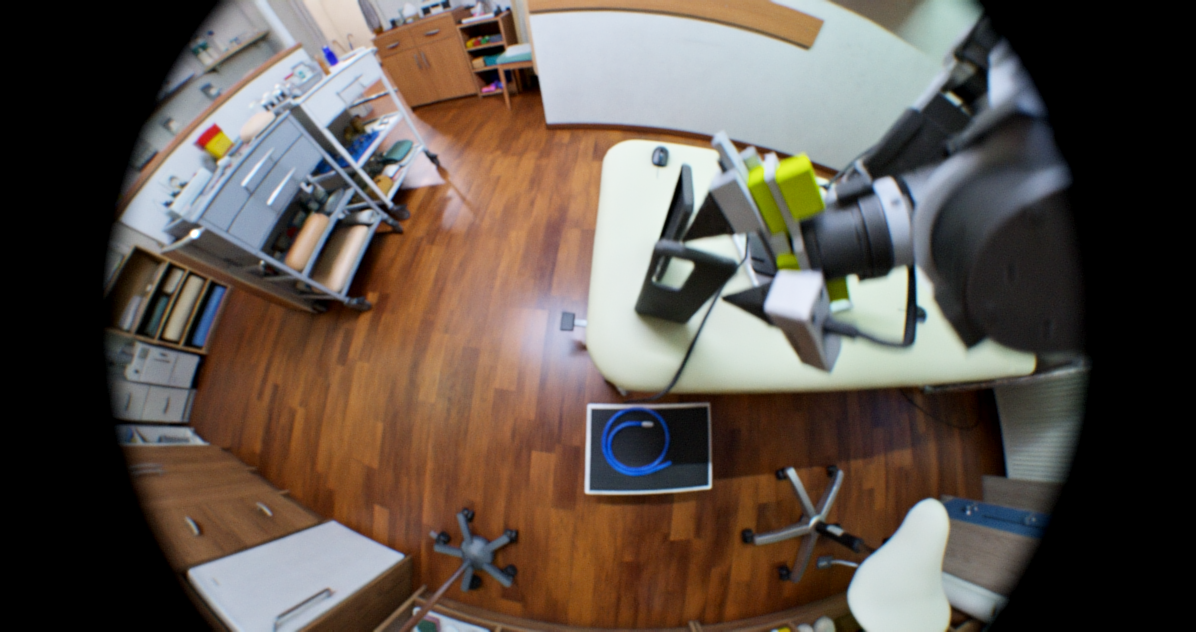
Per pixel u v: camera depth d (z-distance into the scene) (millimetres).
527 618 643
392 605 530
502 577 644
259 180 464
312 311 1087
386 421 910
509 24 1345
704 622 623
